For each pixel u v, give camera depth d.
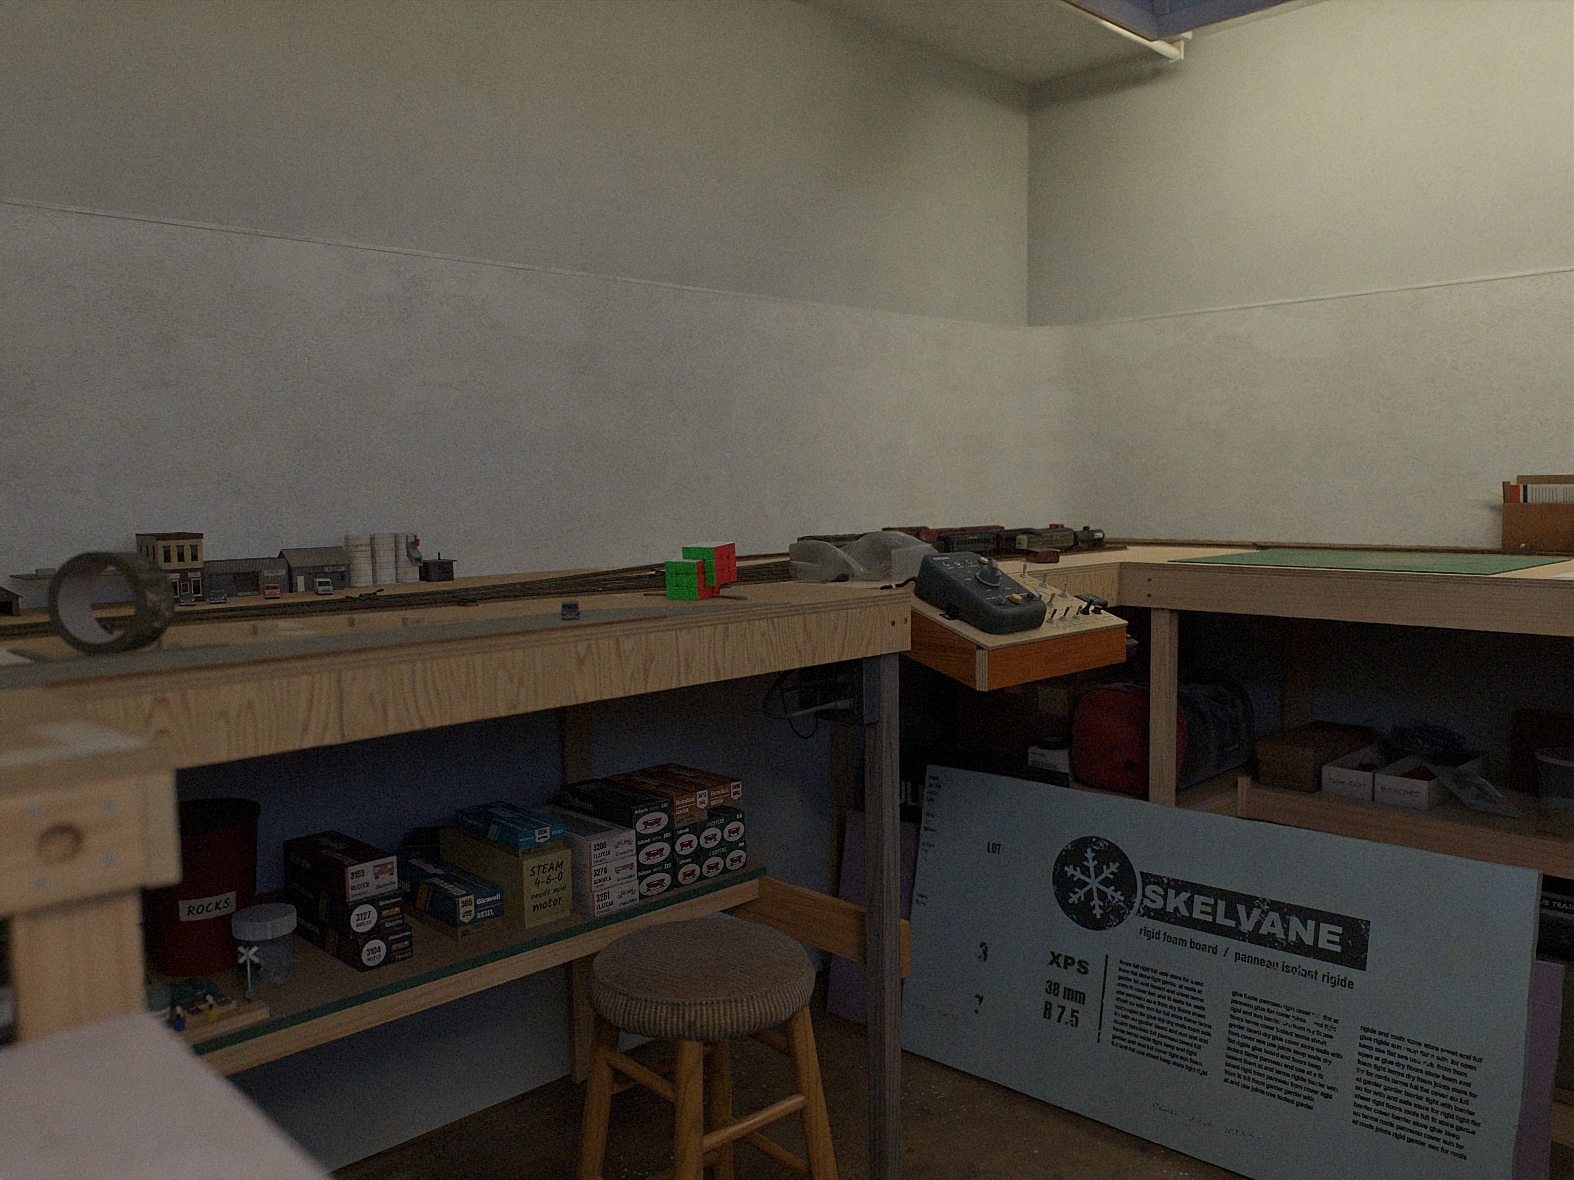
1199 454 3.102
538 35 2.326
